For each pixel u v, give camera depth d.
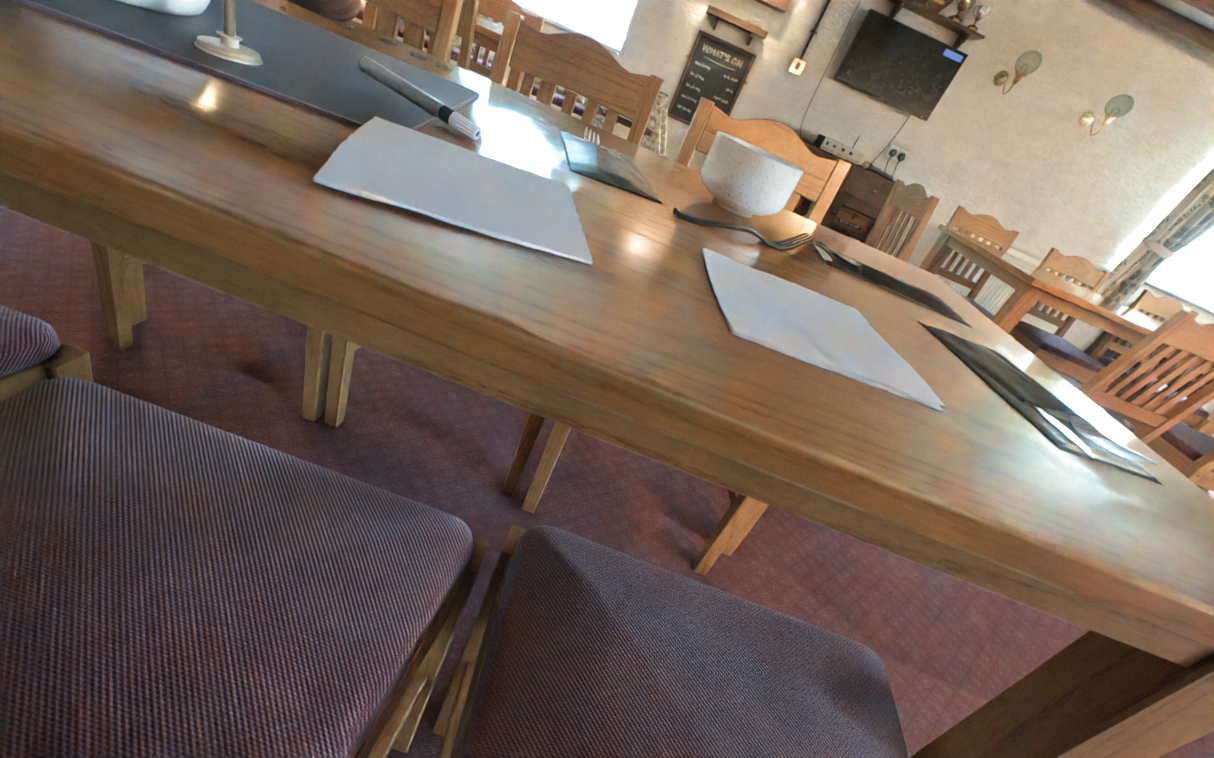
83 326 1.078
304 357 1.241
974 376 0.472
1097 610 0.328
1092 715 0.384
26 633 0.303
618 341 0.271
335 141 0.359
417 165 0.362
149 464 0.417
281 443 1.023
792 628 0.533
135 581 0.344
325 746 0.325
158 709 0.299
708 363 0.289
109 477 0.395
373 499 0.477
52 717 0.280
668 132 3.946
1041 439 0.395
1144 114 3.531
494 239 0.321
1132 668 0.371
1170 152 3.615
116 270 0.978
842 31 3.515
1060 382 0.585
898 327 0.516
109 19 0.385
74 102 0.265
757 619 0.525
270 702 0.325
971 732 0.465
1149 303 2.882
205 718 0.305
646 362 0.263
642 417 0.257
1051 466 0.355
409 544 0.449
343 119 0.400
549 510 1.135
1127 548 0.293
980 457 0.322
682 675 0.433
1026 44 3.427
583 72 1.124
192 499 0.405
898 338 0.482
